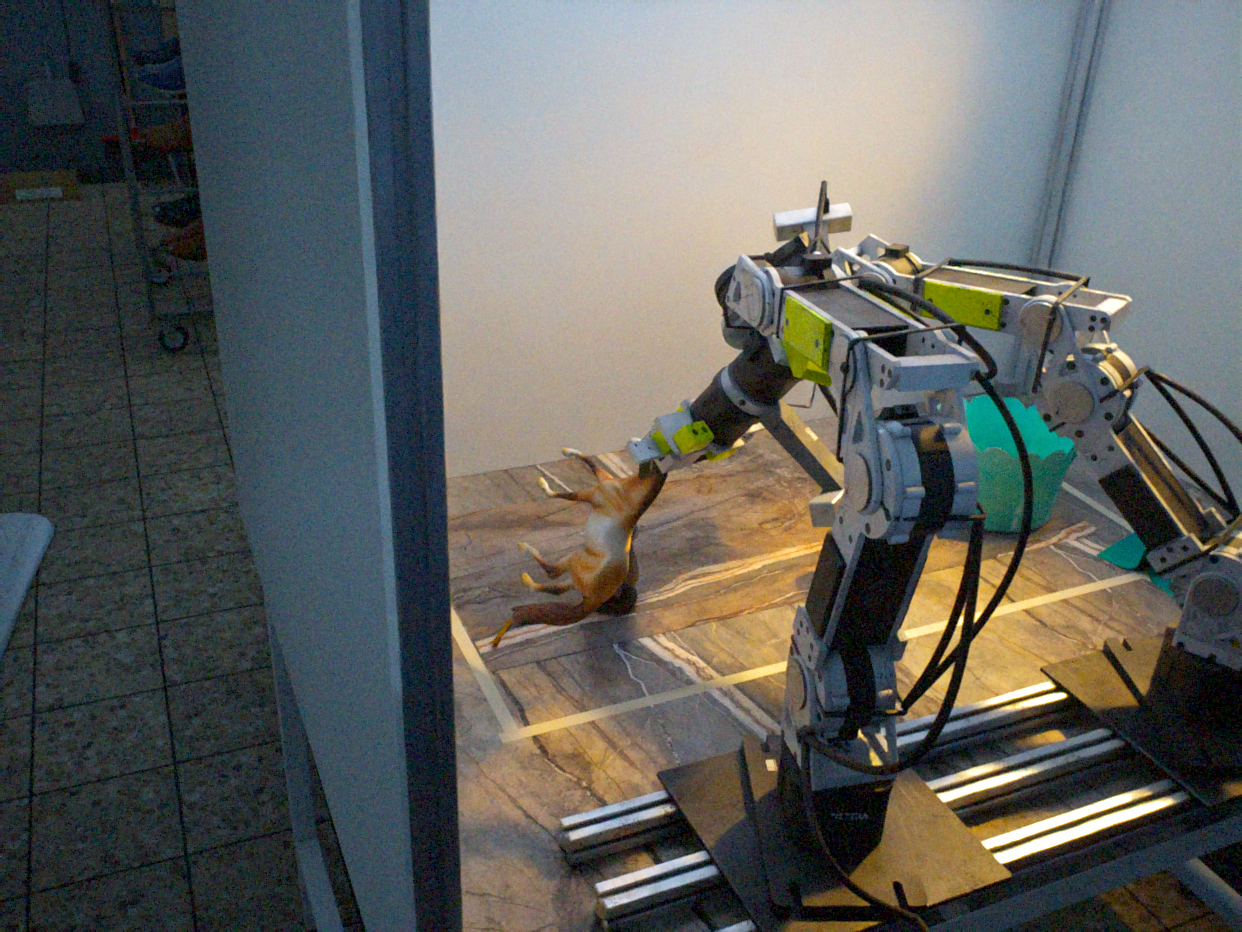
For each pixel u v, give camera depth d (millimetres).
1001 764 1134
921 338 863
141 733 2324
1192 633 1181
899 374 788
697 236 1670
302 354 785
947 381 799
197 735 2325
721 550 1528
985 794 1104
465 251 1540
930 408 874
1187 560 1136
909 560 895
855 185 1740
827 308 922
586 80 1506
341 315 625
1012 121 1804
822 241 1335
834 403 1058
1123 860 1076
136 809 2141
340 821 1018
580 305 1643
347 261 585
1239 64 1568
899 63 1680
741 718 1229
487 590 1424
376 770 768
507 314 1604
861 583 901
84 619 2658
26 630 2613
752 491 1675
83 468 3299
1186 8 1629
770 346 1053
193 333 4244
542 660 1305
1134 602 1455
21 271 4786
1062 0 1744
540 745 1180
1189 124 1654
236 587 2796
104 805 2146
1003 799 1120
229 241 1129
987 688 1289
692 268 1689
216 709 2398
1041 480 1557
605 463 1739
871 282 961
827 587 912
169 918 1926
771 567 1495
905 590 919
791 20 1584
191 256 4021
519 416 1681
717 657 1322
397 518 615
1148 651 1282
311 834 1805
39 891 1965
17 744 2283
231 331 1262
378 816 793
